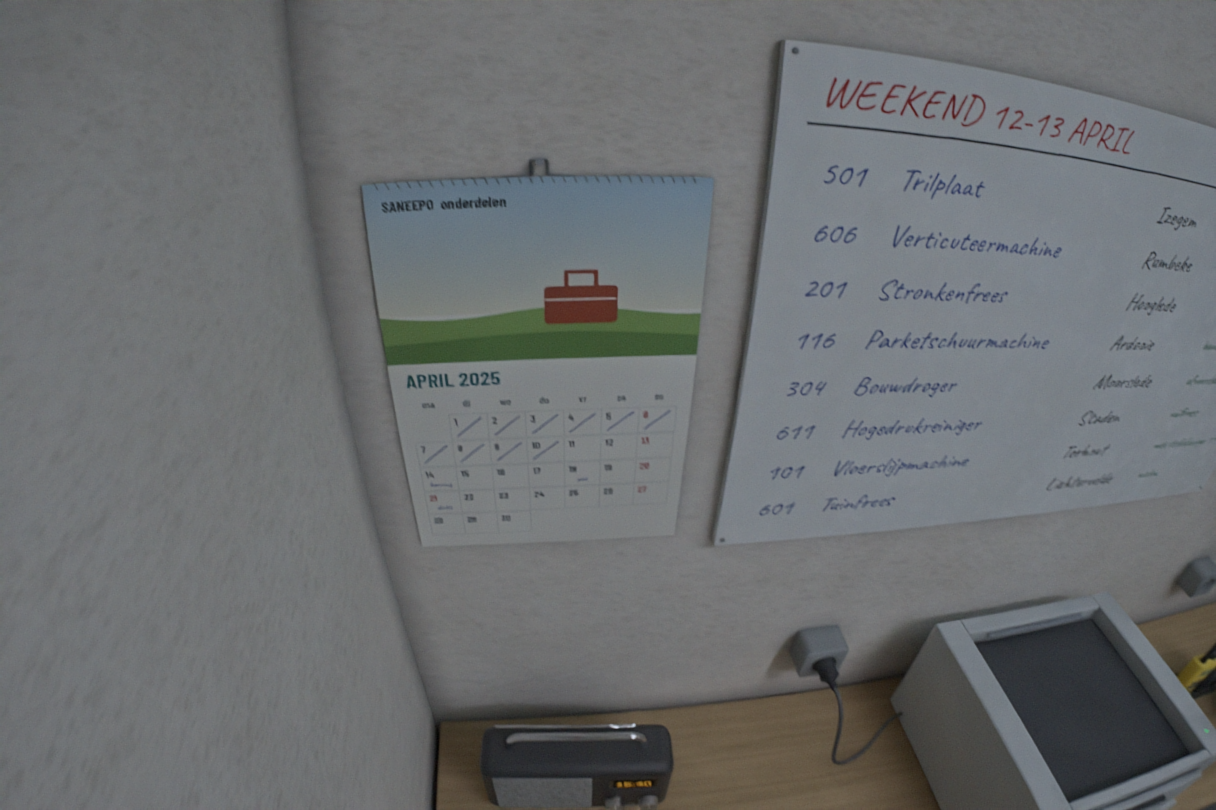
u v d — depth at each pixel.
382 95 0.489
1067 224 0.590
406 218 0.549
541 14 0.464
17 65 0.172
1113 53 0.491
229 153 0.369
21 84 0.176
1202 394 0.755
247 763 0.347
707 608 0.904
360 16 0.449
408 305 0.598
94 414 0.242
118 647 0.242
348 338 0.616
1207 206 0.581
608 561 0.827
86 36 0.209
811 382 0.680
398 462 0.707
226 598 0.357
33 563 0.195
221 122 0.353
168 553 0.296
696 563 0.845
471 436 0.690
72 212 0.220
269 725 0.390
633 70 0.497
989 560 0.922
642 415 0.694
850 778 0.916
